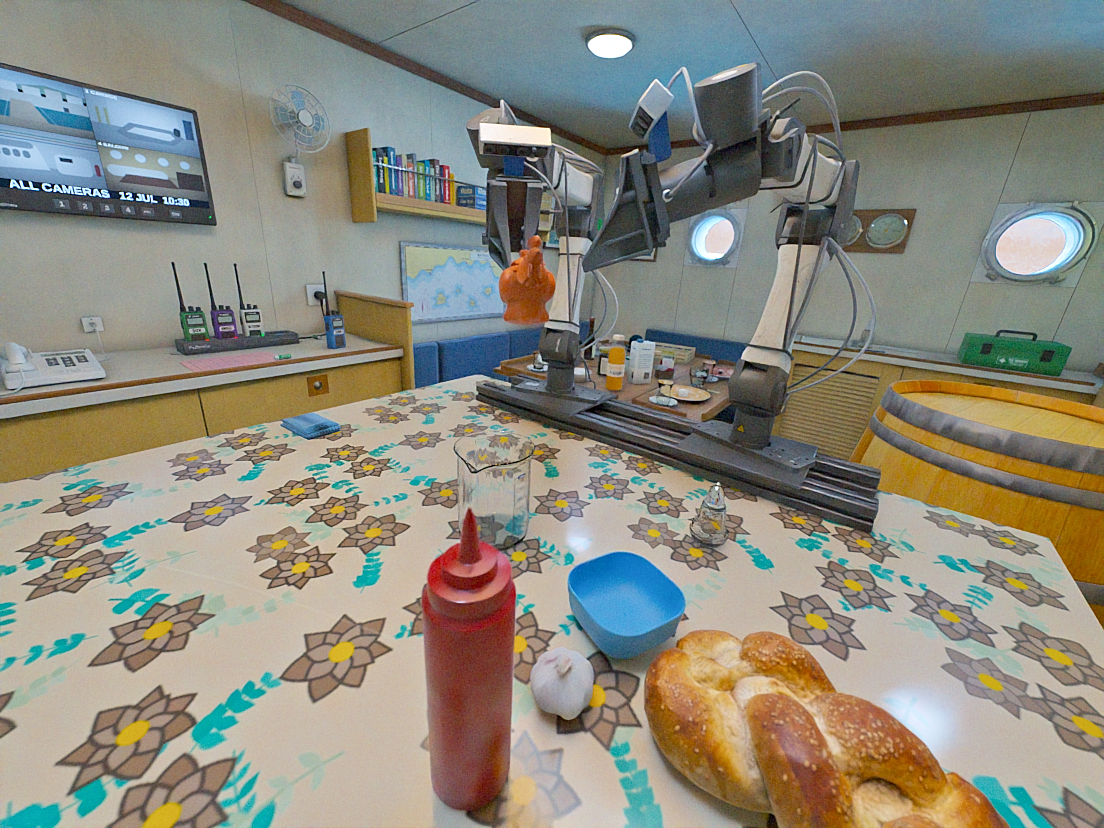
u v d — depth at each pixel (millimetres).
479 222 2258
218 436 782
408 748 310
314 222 1732
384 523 562
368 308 1732
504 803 282
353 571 476
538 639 405
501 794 287
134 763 292
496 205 553
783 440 796
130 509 560
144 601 421
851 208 650
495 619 234
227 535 522
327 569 477
